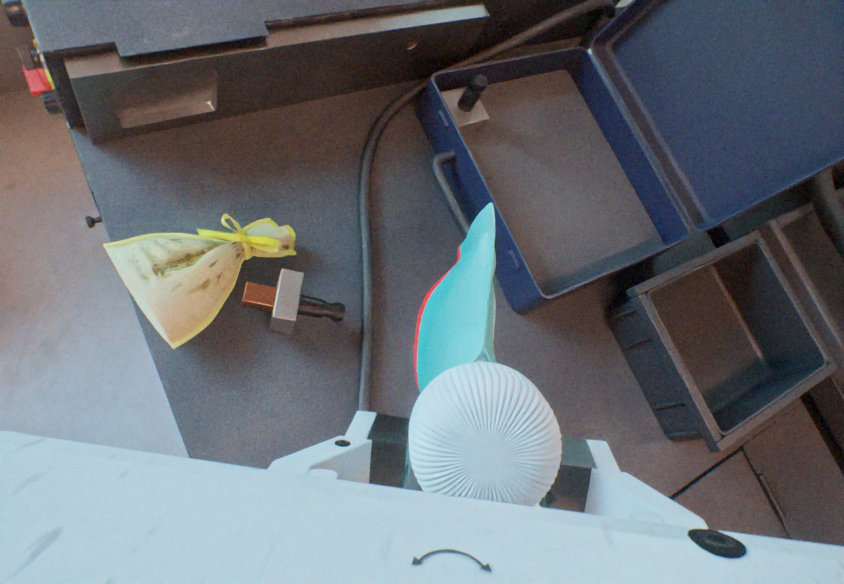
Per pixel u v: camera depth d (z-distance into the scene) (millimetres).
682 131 739
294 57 594
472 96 668
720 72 689
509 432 113
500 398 114
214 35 538
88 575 70
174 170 602
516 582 75
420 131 721
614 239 733
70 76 489
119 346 1199
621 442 669
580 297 717
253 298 548
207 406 538
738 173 700
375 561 77
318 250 625
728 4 666
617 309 693
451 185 701
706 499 679
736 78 678
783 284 720
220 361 555
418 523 86
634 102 770
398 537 82
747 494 702
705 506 675
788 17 625
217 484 91
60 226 1237
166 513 83
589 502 125
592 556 81
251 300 547
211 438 530
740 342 773
